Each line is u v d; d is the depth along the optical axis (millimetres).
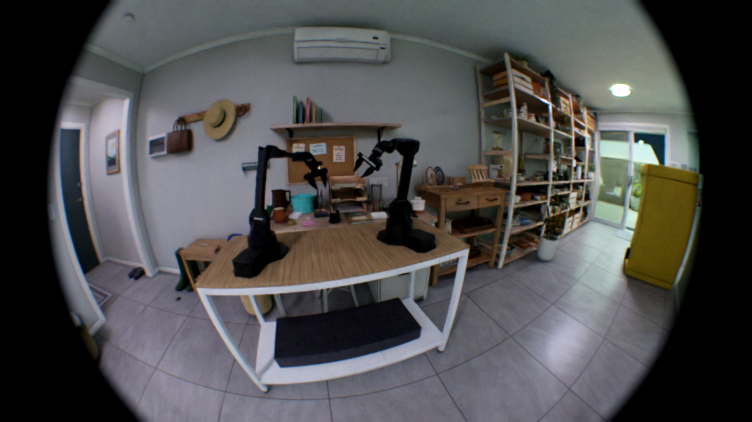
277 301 1162
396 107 1723
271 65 1374
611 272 1024
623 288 725
